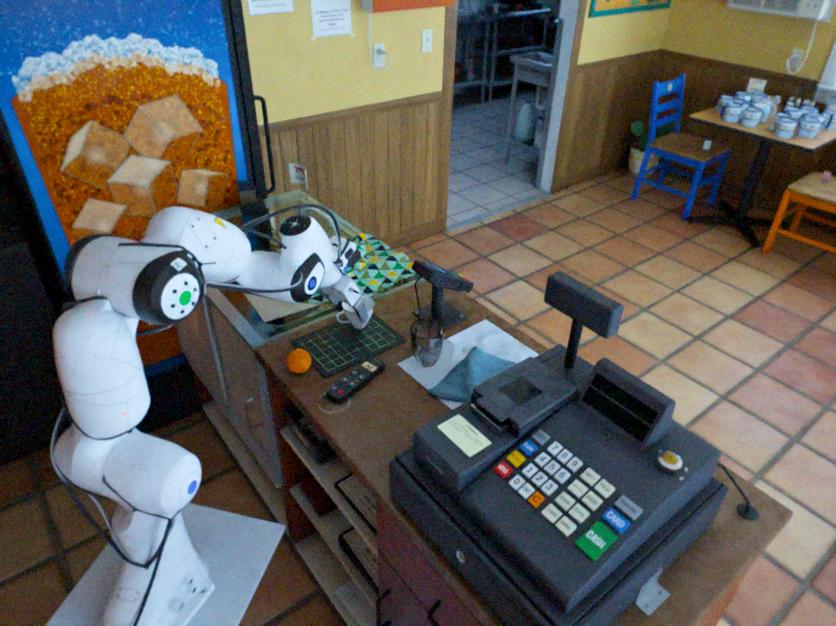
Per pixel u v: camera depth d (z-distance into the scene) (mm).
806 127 3464
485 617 942
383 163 3456
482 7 6555
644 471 950
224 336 1785
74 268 876
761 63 4125
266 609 1866
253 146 2118
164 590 1069
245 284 1246
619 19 4183
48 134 1710
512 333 1558
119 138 1831
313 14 2800
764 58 4100
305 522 1917
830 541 2111
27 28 1571
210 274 990
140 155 1892
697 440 1008
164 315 842
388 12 3039
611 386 1025
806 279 3606
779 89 4087
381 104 3258
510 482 963
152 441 971
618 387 1016
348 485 1489
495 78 6711
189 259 882
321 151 3161
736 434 2531
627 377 1013
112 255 854
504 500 947
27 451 2341
